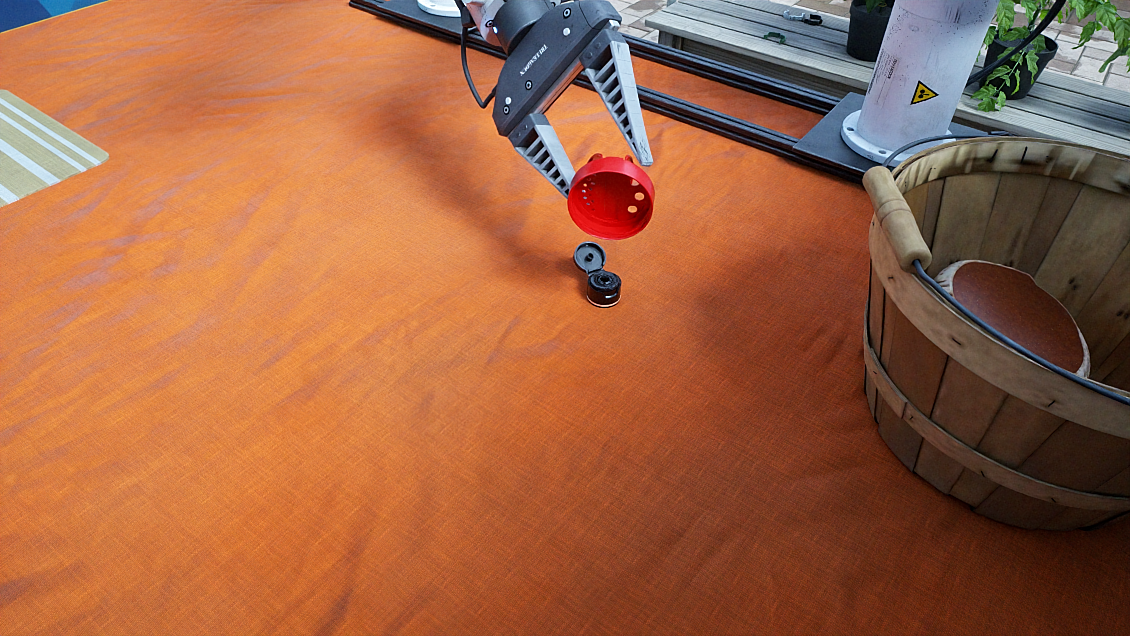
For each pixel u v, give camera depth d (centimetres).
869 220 77.6
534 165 62.3
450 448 55.2
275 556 48.5
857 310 67.1
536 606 46.2
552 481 53.1
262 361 61.5
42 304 66.3
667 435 56.3
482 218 77.0
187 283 68.7
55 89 97.7
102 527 49.9
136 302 66.7
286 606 46.0
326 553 48.7
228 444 55.1
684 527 50.5
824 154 82.4
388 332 64.2
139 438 55.4
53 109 93.6
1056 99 155.0
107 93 97.0
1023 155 56.5
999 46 149.0
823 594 47.0
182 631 44.7
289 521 50.4
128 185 80.8
